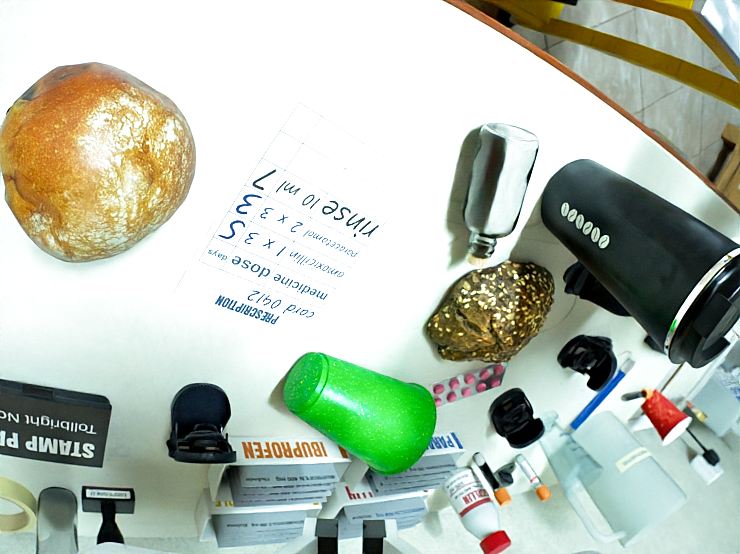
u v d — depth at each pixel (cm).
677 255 25.3
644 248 27.3
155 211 20.6
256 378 36.4
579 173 33.6
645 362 64.5
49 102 16.5
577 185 33.1
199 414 35.8
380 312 37.1
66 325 27.4
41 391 27.9
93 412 30.3
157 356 31.6
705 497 98.3
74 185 17.3
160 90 22.0
